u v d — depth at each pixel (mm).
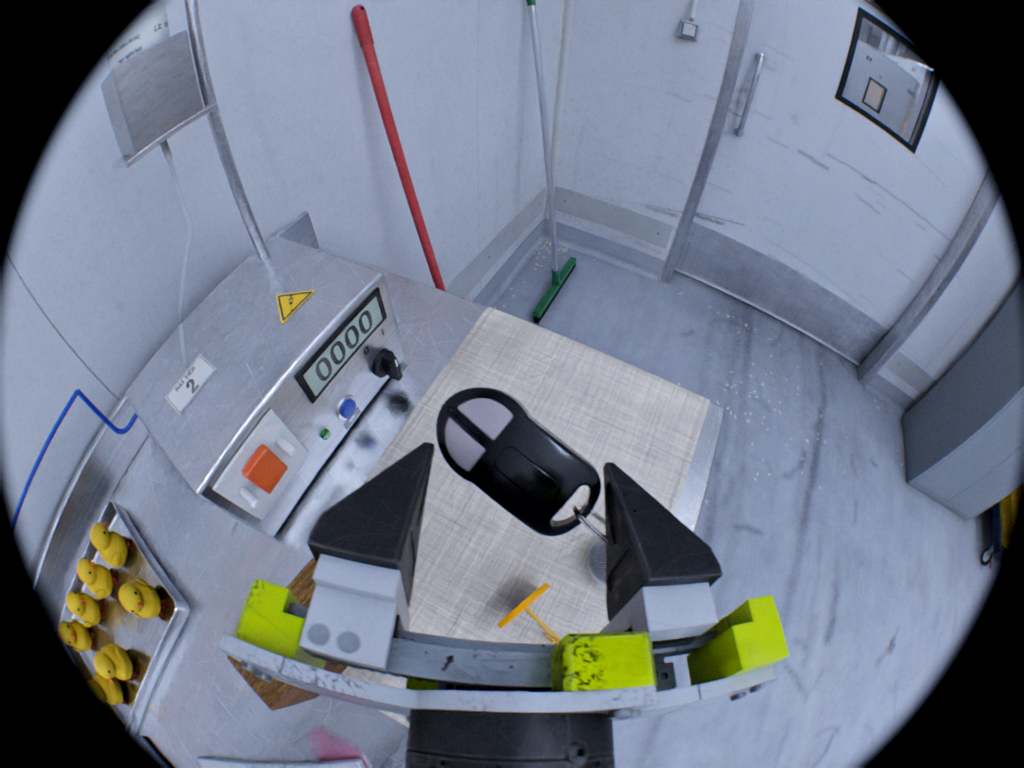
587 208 1798
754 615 88
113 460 346
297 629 83
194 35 154
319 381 349
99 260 294
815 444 1395
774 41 828
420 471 129
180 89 168
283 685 197
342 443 433
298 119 518
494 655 84
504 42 901
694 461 436
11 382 175
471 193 1208
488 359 507
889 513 1174
